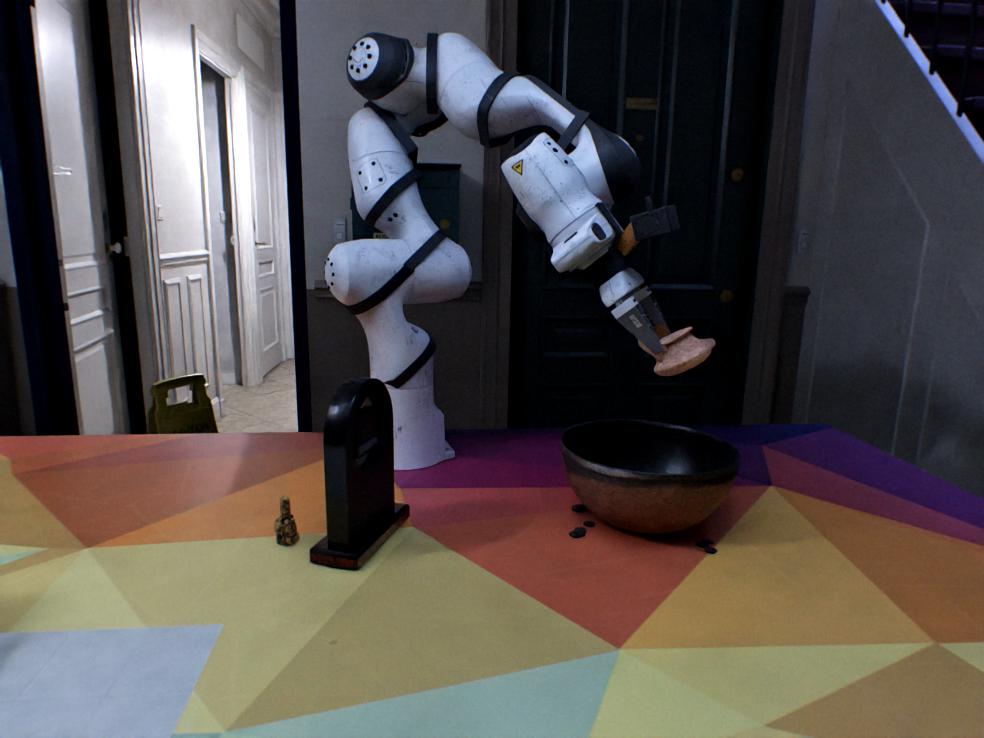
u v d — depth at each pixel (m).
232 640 0.662
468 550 0.861
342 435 0.784
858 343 2.050
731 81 2.210
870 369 1.993
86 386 2.815
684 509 0.850
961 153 1.637
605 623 0.705
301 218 2.135
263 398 4.782
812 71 2.169
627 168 0.910
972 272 1.606
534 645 0.665
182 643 0.654
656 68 2.183
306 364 2.242
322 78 2.048
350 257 1.043
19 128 2.057
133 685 0.592
